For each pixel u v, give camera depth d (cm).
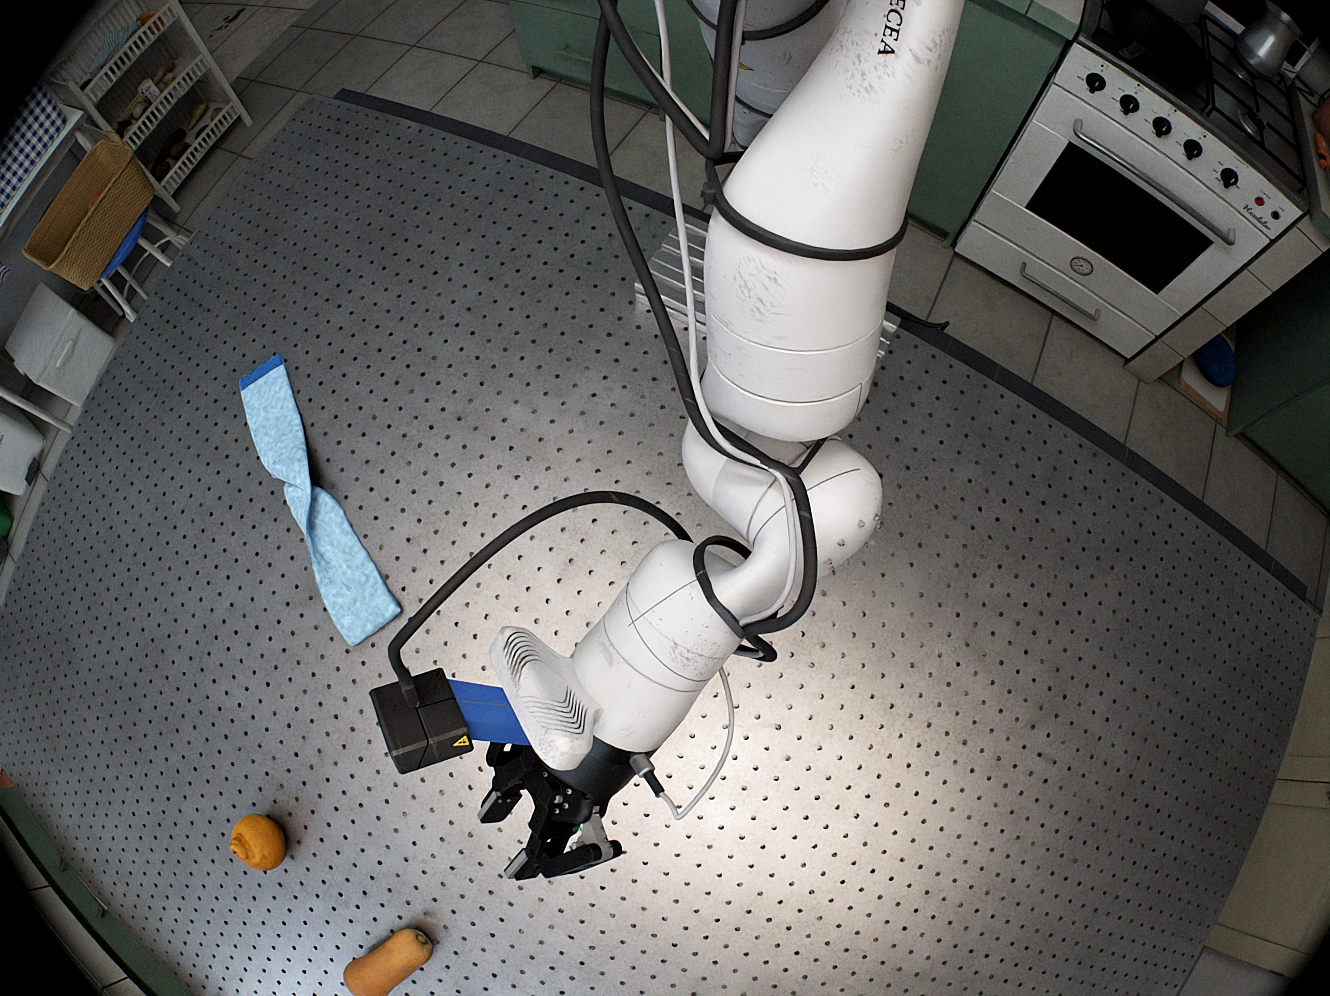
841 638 73.4
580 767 37.6
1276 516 161.0
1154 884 65.2
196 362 80.0
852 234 20.0
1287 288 148.1
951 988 62.7
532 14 158.5
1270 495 162.6
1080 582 75.3
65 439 158.1
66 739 65.3
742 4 19.6
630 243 29.8
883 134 17.1
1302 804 99.3
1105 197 156.9
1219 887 64.4
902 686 72.6
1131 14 91.6
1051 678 72.4
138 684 68.6
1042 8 89.9
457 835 66.8
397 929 63.4
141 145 168.4
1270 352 151.7
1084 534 76.8
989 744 70.5
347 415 78.3
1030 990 62.1
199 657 70.2
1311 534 159.9
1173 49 89.8
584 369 80.6
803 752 70.3
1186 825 67.2
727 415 29.1
